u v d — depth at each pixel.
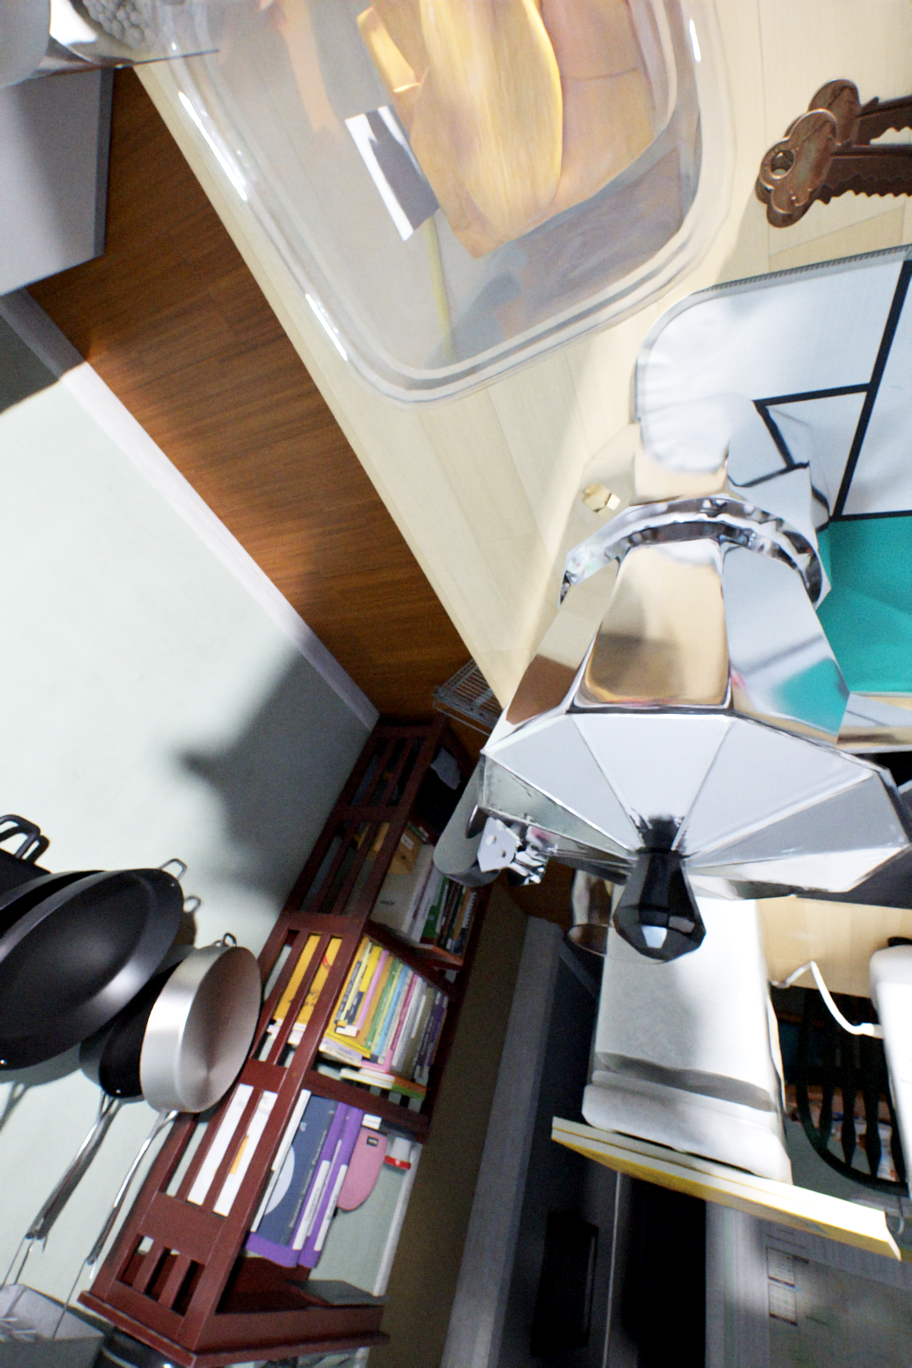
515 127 0.161
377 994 1.677
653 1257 5.101
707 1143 0.470
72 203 1.019
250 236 0.263
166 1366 1.136
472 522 0.347
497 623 0.408
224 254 1.112
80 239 1.080
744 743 0.145
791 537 0.224
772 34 0.187
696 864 0.174
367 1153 1.706
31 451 1.253
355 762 2.079
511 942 3.337
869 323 0.234
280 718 1.781
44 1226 1.200
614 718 0.152
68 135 0.937
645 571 0.203
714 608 0.176
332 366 0.297
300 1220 1.374
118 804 1.348
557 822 0.190
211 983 1.231
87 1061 1.191
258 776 1.694
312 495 1.479
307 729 1.879
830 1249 2.359
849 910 0.608
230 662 1.635
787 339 0.243
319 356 0.295
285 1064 1.735
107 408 1.386
